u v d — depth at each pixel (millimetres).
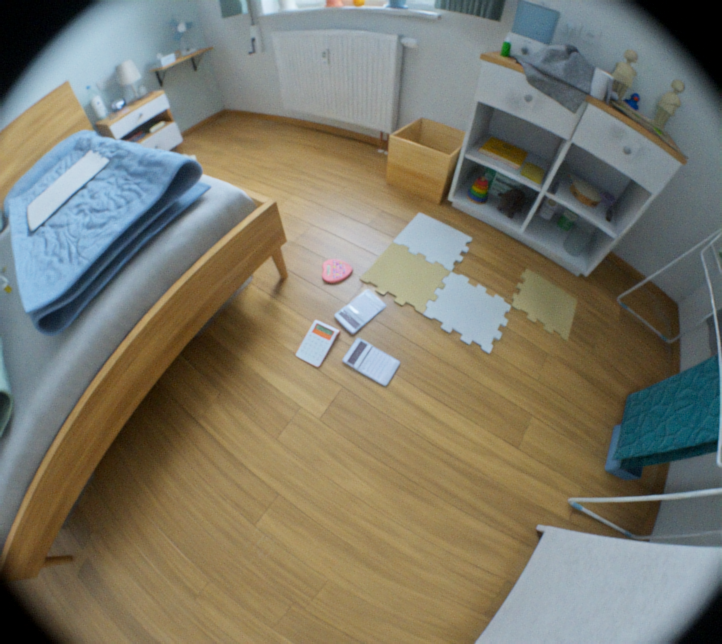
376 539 776
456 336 1078
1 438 381
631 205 844
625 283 1235
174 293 683
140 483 808
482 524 788
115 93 1151
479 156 1085
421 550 759
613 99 606
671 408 586
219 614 630
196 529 760
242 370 1011
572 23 524
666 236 957
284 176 1519
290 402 964
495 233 1330
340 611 666
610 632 251
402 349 1053
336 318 1091
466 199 1324
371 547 765
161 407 938
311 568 730
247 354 1038
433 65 1054
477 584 697
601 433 901
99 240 534
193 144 1814
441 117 1296
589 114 624
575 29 548
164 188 581
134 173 628
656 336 1093
